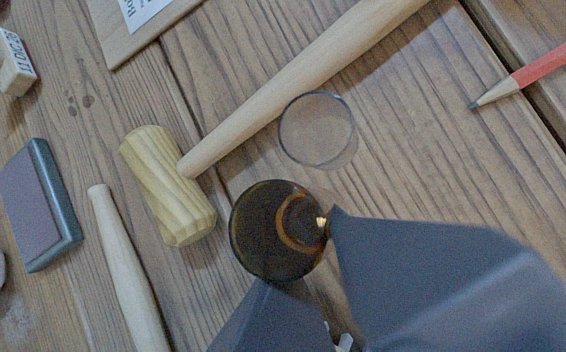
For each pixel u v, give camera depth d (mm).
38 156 272
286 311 90
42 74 293
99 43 263
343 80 181
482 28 159
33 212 269
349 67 180
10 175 283
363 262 54
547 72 139
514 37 149
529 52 147
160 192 189
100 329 259
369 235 62
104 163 259
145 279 229
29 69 282
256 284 92
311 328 94
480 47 155
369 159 175
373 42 161
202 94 220
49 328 286
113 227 233
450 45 160
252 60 205
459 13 159
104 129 260
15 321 307
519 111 148
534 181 146
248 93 206
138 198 244
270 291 91
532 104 153
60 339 280
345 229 76
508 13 150
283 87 170
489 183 153
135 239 245
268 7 201
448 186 160
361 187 177
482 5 155
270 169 199
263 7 202
